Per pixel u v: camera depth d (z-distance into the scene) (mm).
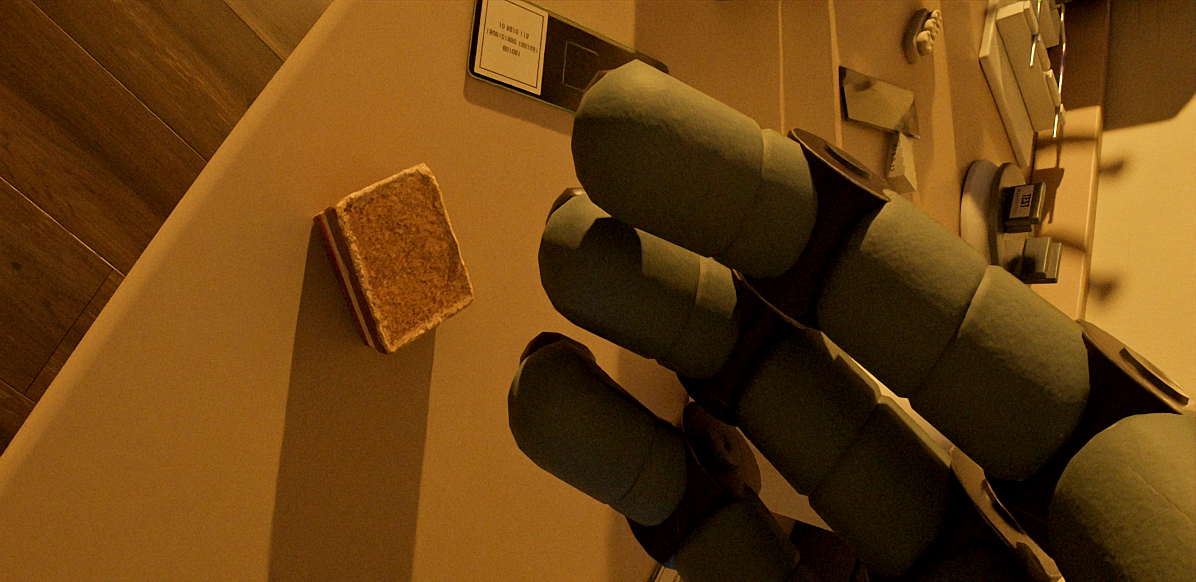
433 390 156
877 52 304
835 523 67
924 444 63
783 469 70
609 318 68
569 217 67
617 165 53
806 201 56
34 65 688
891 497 61
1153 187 393
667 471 72
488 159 167
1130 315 363
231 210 128
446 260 132
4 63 668
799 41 260
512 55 171
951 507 59
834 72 276
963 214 359
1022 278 371
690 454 73
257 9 859
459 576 158
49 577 104
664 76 55
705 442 76
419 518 152
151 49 771
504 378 168
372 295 121
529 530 171
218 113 825
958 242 53
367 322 128
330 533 138
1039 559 55
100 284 730
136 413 115
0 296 662
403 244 126
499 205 169
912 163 304
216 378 125
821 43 271
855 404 65
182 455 120
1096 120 438
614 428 70
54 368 695
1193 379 318
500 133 170
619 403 71
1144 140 415
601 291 66
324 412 139
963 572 54
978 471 64
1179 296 346
